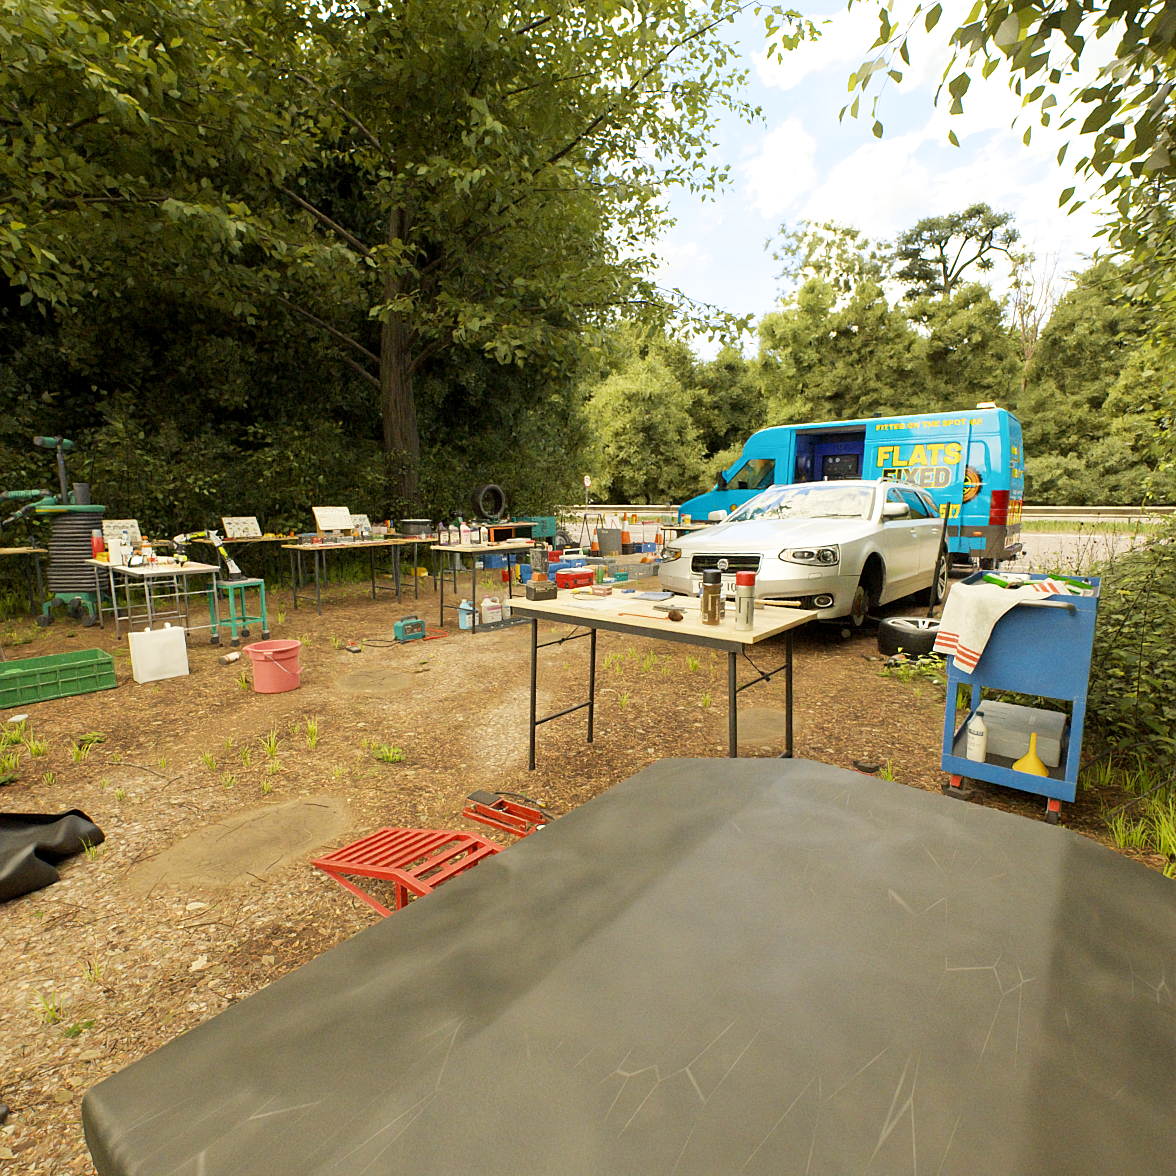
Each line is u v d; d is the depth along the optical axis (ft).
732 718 7.131
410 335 35.185
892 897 1.266
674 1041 0.931
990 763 8.521
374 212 40.728
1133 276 8.630
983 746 8.516
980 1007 0.992
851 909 1.229
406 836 7.209
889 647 16.366
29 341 31.425
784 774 1.836
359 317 43.510
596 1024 0.962
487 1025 0.962
